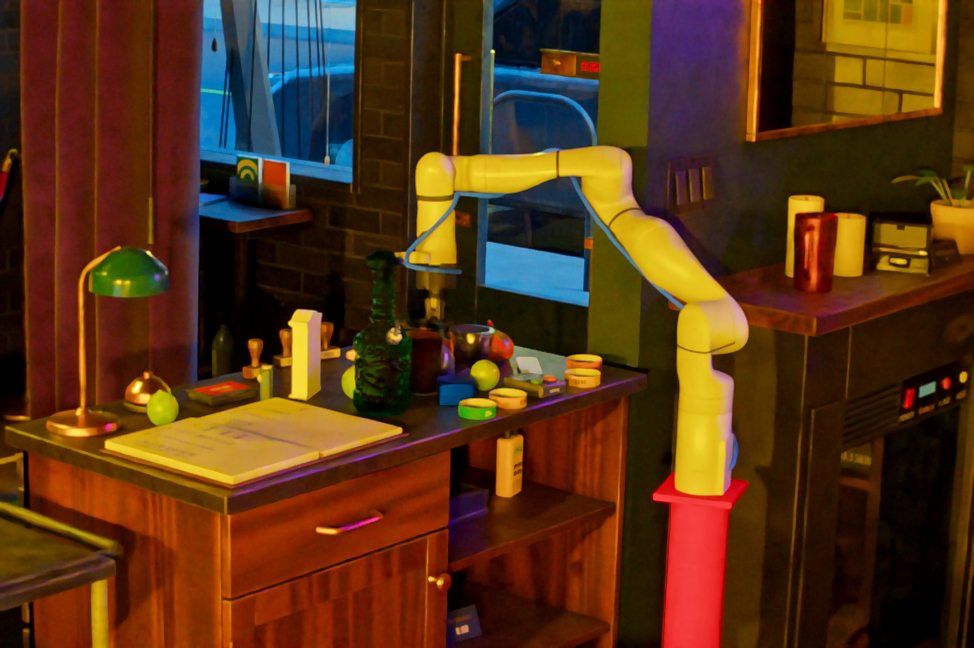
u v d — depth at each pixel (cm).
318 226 646.8
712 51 416.4
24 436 351.1
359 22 621.3
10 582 298.9
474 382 376.9
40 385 535.7
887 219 483.6
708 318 357.2
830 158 458.9
